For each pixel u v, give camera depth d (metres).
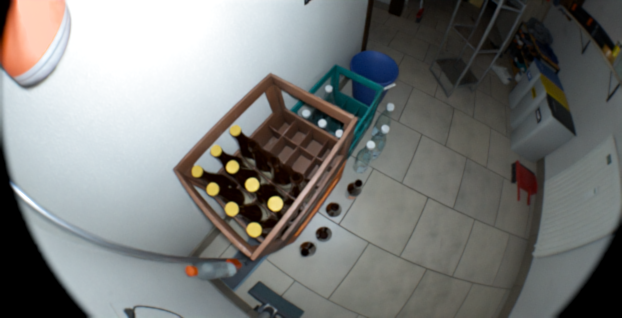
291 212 0.329
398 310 0.446
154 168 0.335
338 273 0.608
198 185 0.431
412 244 0.669
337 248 0.688
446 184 0.846
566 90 0.668
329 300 0.517
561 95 0.648
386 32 1.751
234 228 0.729
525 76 1.001
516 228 0.568
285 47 0.608
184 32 0.304
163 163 0.358
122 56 0.208
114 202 0.227
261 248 0.278
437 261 0.587
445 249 0.620
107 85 0.195
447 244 0.635
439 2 2.386
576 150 0.422
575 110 0.525
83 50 0.134
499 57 1.581
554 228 0.301
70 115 0.128
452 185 0.838
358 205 0.821
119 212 0.239
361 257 0.654
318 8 0.658
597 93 0.311
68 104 0.122
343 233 0.735
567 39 0.689
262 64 0.551
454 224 0.697
